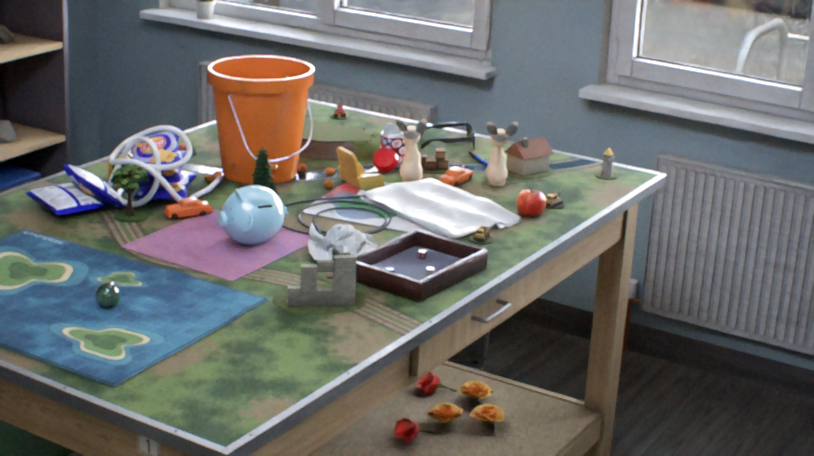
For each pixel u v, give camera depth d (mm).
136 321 2563
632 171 3605
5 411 2491
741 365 4485
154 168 3099
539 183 3471
